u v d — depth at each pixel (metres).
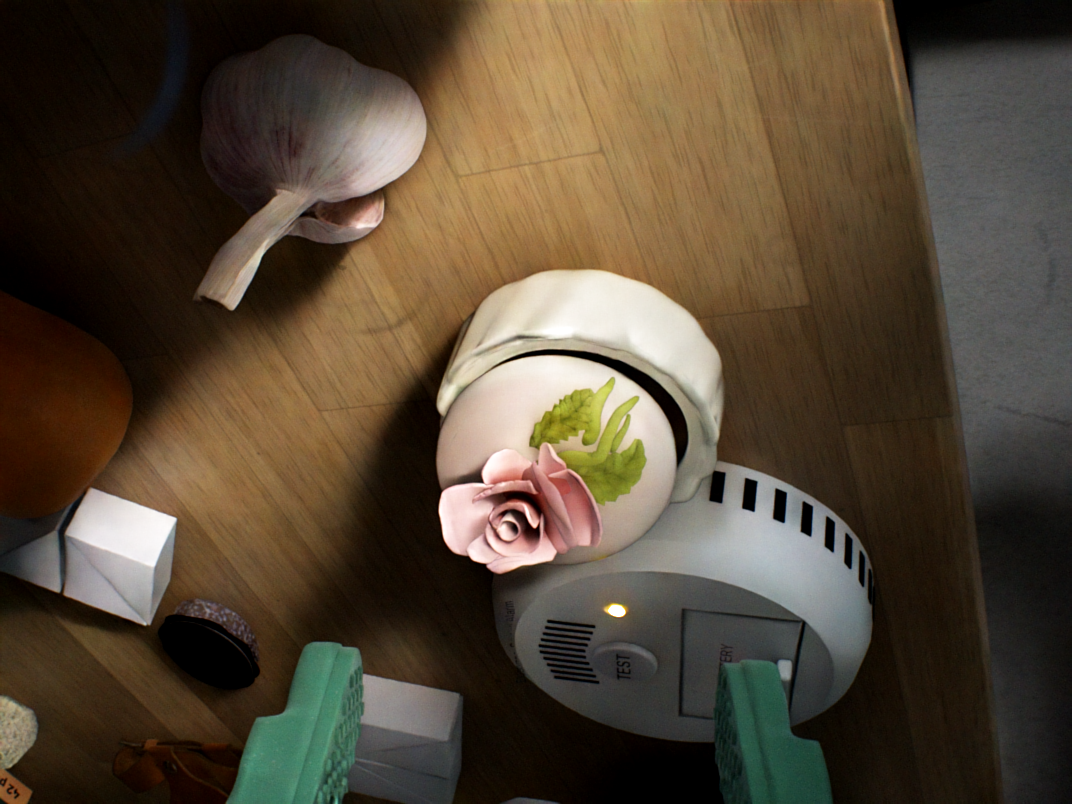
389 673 0.538
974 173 1.083
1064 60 1.158
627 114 0.306
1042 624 0.751
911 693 0.470
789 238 0.323
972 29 1.249
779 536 0.375
